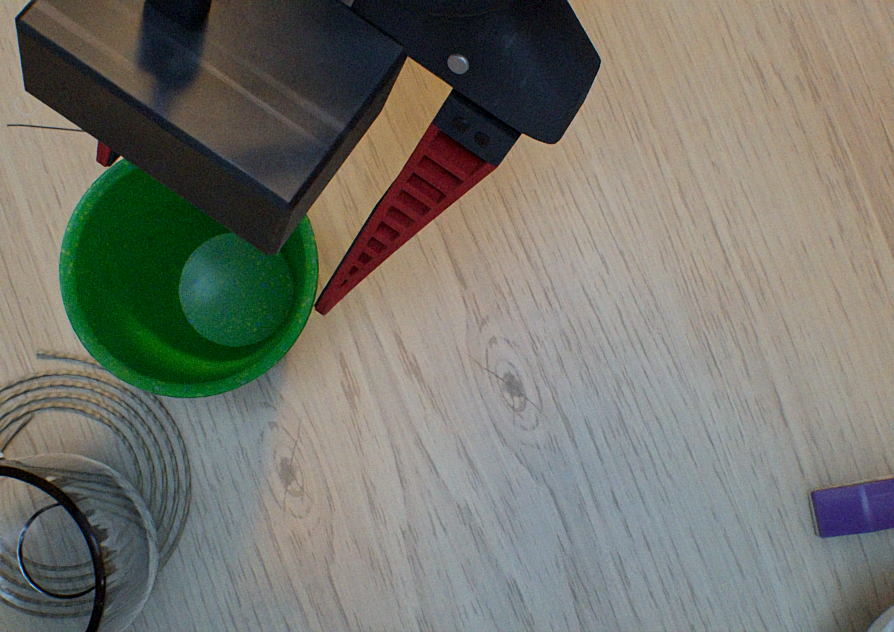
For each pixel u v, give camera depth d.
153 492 0.531
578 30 0.343
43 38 0.259
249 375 0.431
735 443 0.532
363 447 0.533
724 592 0.529
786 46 0.541
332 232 0.538
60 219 0.539
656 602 0.529
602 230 0.537
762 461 0.532
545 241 0.537
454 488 0.532
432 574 0.531
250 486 0.533
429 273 0.537
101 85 0.260
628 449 0.532
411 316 0.536
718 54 0.541
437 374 0.535
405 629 0.529
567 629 0.529
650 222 0.537
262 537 0.532
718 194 0.538
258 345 0.514
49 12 0.260
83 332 0.432
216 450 0.534
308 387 0.535
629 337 0.535
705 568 0.530
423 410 0.534
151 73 0.262
